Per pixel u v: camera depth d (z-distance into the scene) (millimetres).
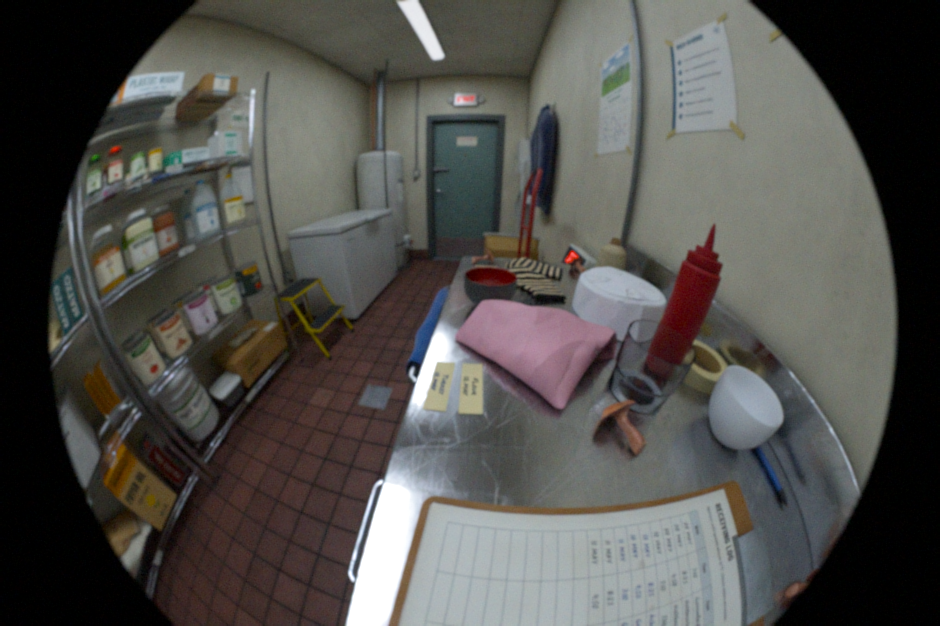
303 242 1651
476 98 2322
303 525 664
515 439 210
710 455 163
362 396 1344
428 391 256
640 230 562
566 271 615
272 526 608
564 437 210
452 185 3107
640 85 375
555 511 147
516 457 194
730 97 143
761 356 190
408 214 3267
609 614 69
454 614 82
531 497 161
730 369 191
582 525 133
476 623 77
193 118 434
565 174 1218
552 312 297
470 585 101
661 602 62
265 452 910
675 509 125
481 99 2322
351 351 1695
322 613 361
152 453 335
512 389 264
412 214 3265
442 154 2877
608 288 359
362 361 1610
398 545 125
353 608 77
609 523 131
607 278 395
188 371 664
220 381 936
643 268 531
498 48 1487
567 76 933
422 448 199
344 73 1661
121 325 350
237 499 640
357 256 1920
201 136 587
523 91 2246
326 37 911
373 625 69
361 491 864
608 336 268
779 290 167
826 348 80
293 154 1503
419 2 723
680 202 384
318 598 413
